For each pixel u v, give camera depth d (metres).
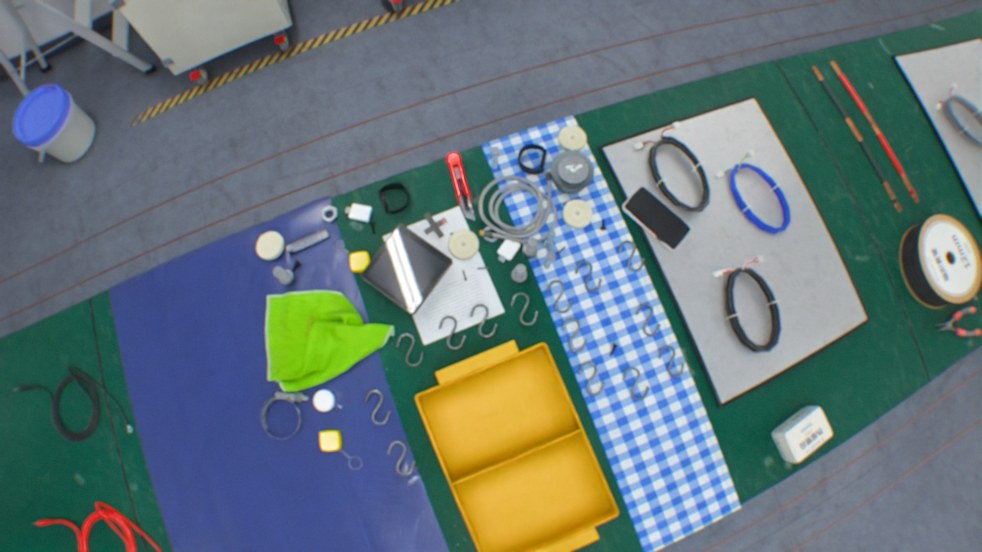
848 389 0.957
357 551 0.875
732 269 1.015
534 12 2.152
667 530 0.889
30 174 1.954
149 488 0.892
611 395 0.958
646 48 2.109
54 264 1.837
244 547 0.867
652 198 1.043
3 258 1.842
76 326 0.978
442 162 1.081
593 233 1.042
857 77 1.169
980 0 2.308
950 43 1.223
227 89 2.050
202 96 2.043
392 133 1.987
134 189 1.928
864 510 1.601
